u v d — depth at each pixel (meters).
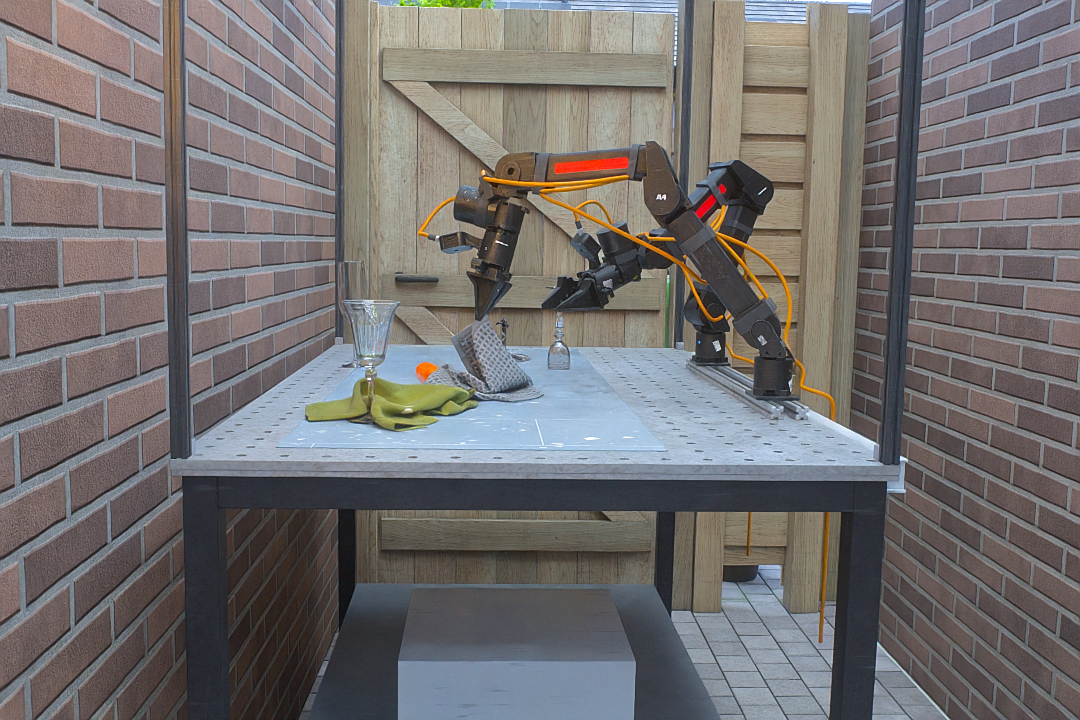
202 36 1.545
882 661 2.759
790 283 3.075
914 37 1.184
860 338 3.075
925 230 2.609
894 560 2.779
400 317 3.050
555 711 1.701
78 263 1.107
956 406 2.414
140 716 1.319
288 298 2.206
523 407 1.615
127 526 1.266
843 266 3.108
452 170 3.026
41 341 1.020
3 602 0.947
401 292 3.041
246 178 1.827
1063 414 1.948
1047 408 2.007
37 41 0.998
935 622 2.508
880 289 2.917
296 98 2.252
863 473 1.234
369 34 2.914
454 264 3.057
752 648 2.841
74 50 1.085
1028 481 2.075
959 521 2.387
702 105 2.954
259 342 1.947
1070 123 1.937
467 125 2.992
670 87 3.016
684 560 3.104
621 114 3.021
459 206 1.707
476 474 1.213
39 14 1.000
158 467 1.379
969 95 2.367
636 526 3.138
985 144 2.285
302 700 2.427
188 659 1.232
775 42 3.010
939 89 2.533
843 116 3.057
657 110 3.022
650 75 2.989
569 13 2.984
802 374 1.646
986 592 2.246
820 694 2.549
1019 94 2.133
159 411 1.380
